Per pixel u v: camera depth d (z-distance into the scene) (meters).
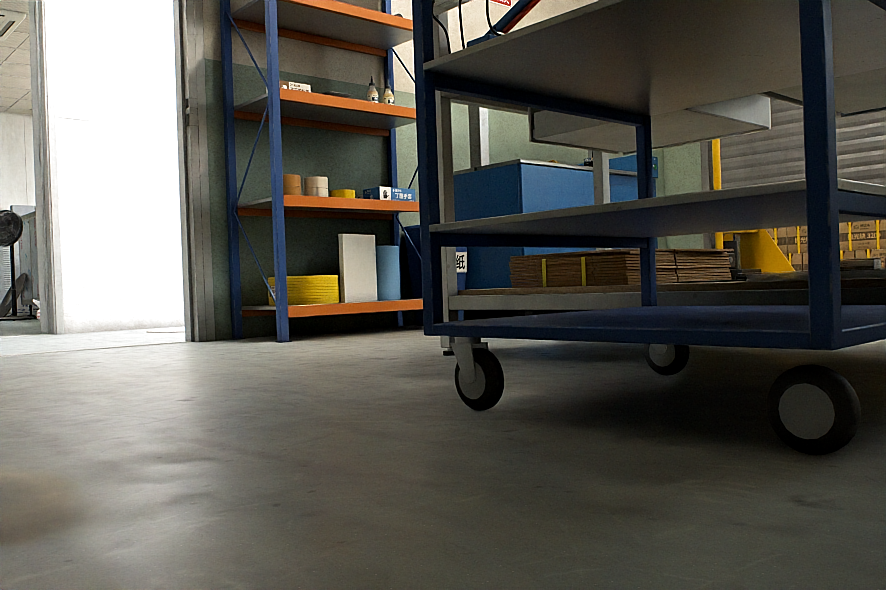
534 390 1.471
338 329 3.769
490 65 1.249
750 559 0.557
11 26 7.829
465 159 4.332
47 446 1.079
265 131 3.520
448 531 0.649
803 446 0.863
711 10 1.020
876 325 0.884
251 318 3.466
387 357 2.266
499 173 3.795
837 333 0.808
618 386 1.482
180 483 0.844
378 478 0.838
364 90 3.884
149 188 4.804
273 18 3.072
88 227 4.562
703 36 1.132
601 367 1.810
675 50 1.198
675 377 1.581
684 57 1.239
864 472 0.781
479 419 1.179
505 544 0.611
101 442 1.097
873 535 0.595
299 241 3.631
